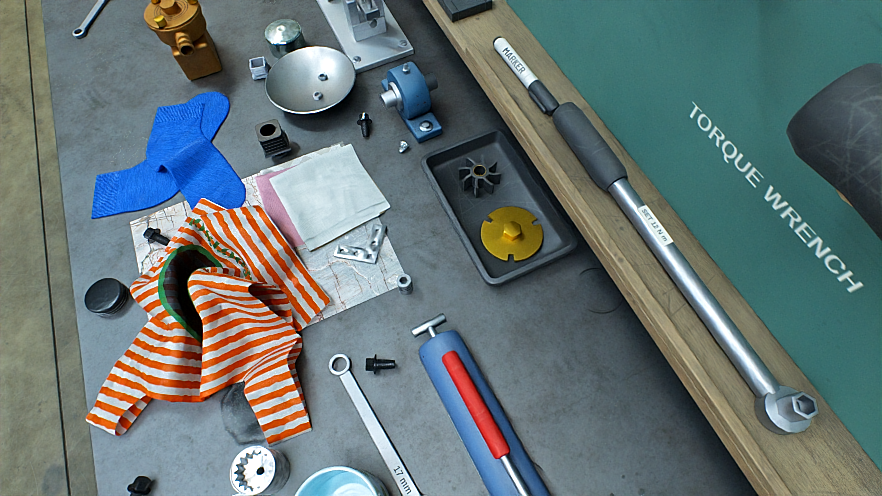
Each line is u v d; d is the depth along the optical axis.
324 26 0.900
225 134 0.792
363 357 0.619
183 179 0.743
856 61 0.295
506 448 0.491
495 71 0.615
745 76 0.372
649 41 0.451
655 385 0.590
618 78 0.515
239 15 0.923
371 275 0.668
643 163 0.533
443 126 0.783
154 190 0.744
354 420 0.585
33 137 1.988
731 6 0.359
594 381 0.595
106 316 0.656
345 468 0.475
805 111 0.261
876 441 0.391
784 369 0.438
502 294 0.650
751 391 0.431
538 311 0.638
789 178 0.371
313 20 0.909
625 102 0.520
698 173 0.461
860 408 0.393
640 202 0.492
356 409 0.590
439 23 0.676
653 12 0.432
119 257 0.696
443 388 0.552
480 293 0.652
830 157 0.255
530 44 0.635
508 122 0.590
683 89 0.436
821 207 0.356
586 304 0.640
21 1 2.392
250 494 0.506
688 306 0.468
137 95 0.839
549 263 0.668
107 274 0.685
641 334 0.619
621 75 0.509
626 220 0.513
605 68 0.529
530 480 0.501
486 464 0.512
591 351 0.612
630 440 0.564
